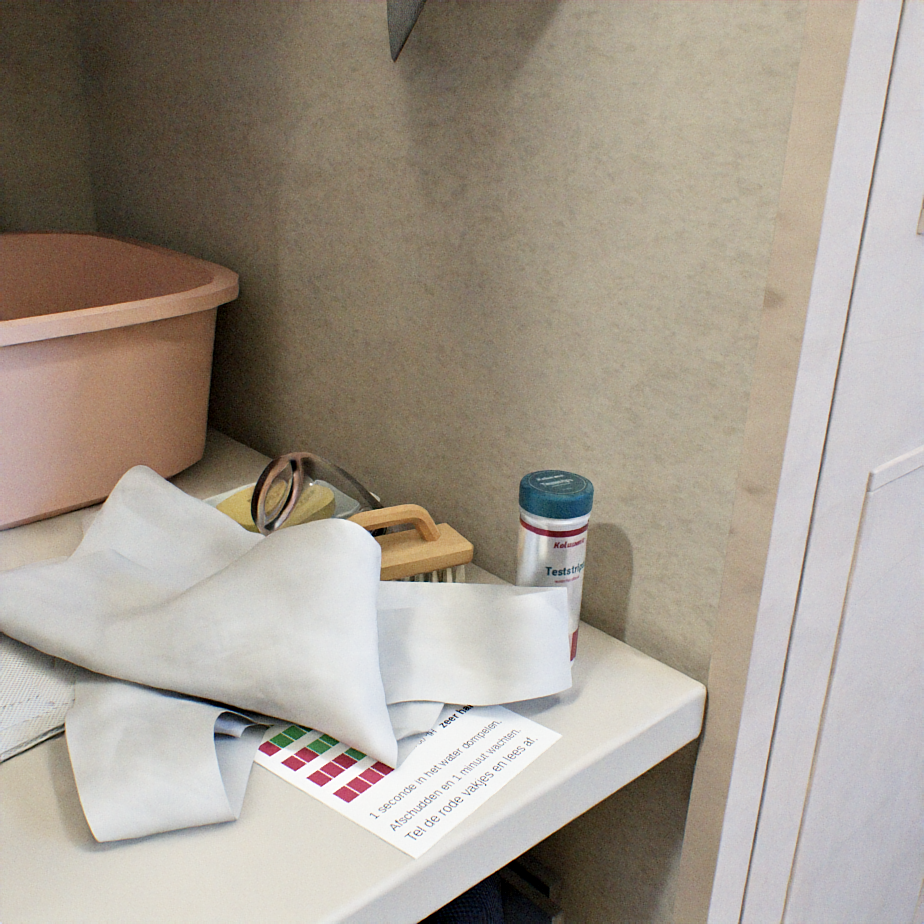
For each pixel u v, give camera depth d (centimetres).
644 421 55.2
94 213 95.6
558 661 51.0
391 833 43.2
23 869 40.7
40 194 91.8
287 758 47.4
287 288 76.1
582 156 54.3
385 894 40.9
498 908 63.3
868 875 76.0
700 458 53.2
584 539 52.4
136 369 68.8
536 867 67.1
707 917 58.6
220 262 81.8
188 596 50.6
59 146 91.7
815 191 44.7
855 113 44.0
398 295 67.3
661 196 51.4
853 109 43.8
